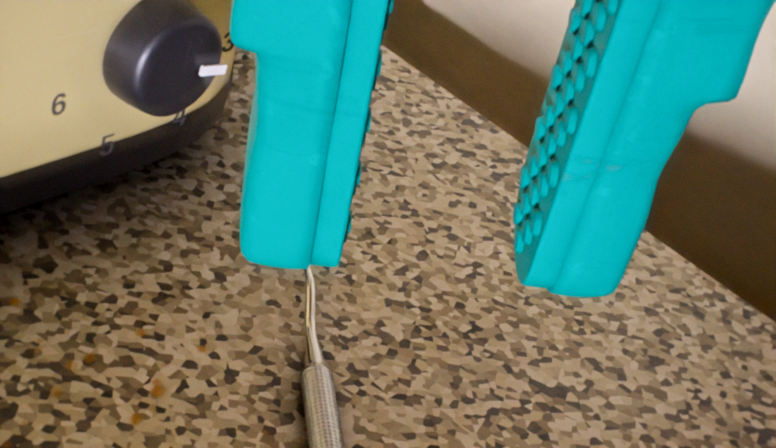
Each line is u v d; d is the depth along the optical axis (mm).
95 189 329
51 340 285
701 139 397
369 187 353
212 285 310
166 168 342
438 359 305
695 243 407
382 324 311
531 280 174
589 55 149
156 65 296
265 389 287
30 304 293
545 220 166
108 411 273
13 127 292
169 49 296
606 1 144
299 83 148
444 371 303
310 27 142
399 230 341
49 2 282
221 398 282
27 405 270
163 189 335
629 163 157
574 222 165
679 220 409
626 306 335
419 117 385
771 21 373
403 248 335
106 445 266
